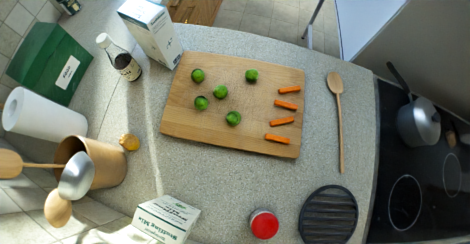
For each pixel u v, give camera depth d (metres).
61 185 0.175
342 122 0.457
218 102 0.448
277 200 0.409
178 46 0.455
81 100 0.478
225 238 0.386
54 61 0.372
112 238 0.264
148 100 0.474
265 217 0.344
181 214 0.321
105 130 0.453
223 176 0.425
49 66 0.361
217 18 1.673
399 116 0.445
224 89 0.427
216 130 0.430
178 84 0.461
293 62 0.504
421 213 0.376
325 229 0.386
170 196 0.408
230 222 0.396
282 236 0.386
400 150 0.433
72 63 0.439
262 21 1.663
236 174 0.426
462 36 0.286
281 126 0.432
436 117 0.335
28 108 0.250
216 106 0.445
